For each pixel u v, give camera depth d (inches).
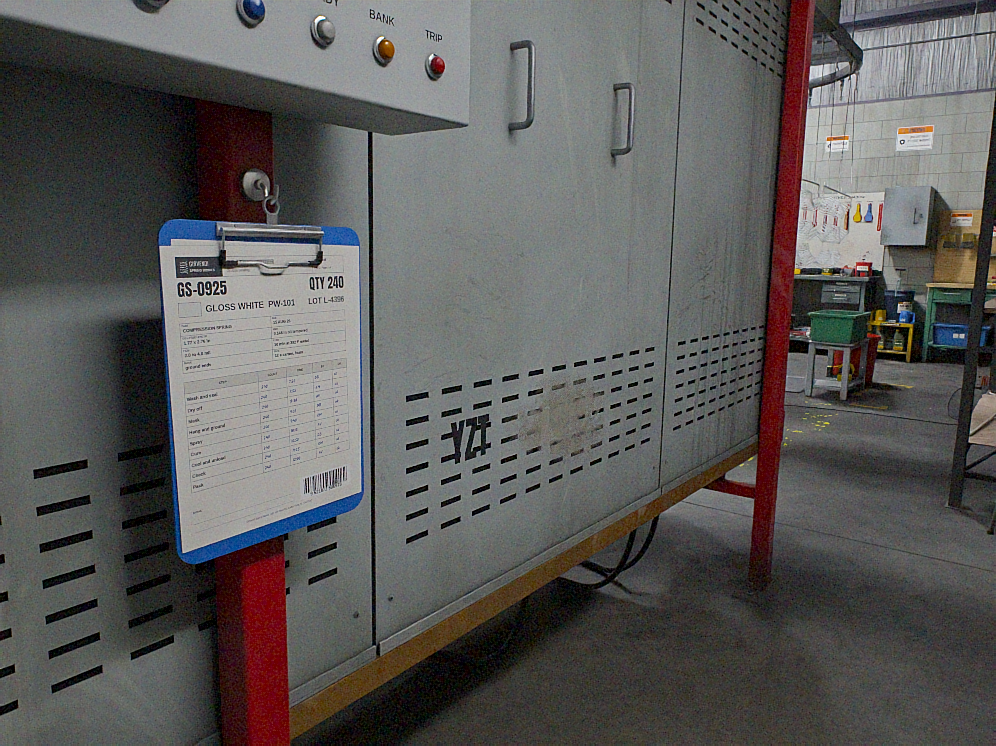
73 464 27.00
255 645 30.97
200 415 26.55
